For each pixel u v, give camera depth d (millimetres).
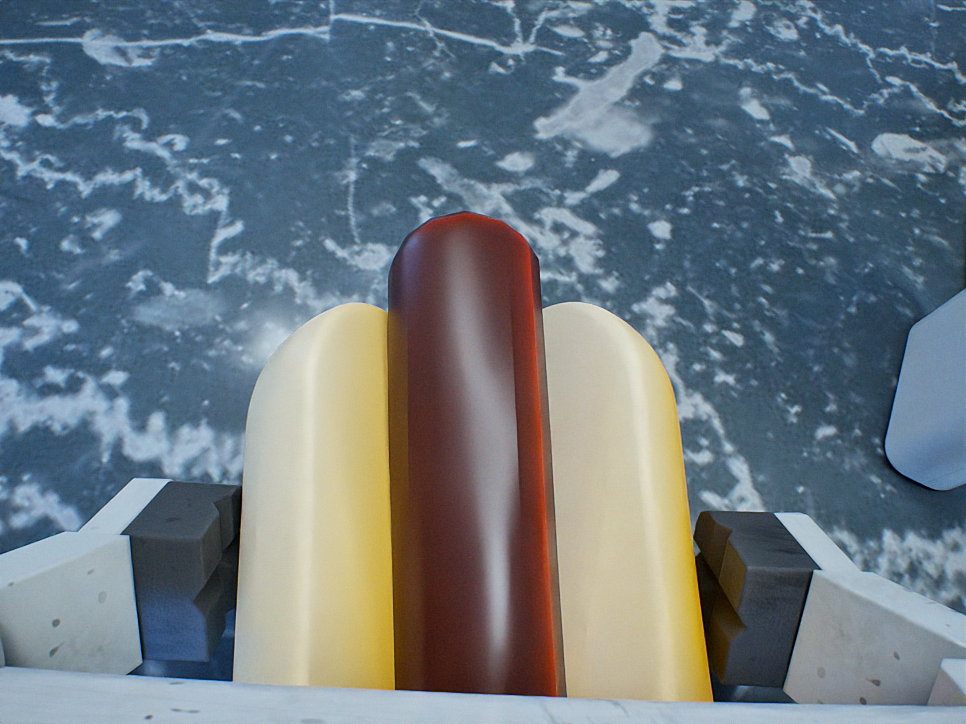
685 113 172
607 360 89
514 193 156
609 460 86
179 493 88
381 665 81
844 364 146
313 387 82
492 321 88
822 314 151
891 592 76
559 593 87
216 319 136
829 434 139
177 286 138
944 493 136
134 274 138
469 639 79
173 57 163
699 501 130
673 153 166
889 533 131
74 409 125
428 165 157
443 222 92
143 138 152
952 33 198
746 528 90
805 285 154
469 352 87
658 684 78
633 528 83
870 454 138
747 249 156
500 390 87
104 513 82
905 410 135
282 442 82
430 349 87
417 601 82
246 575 83
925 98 184
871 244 161
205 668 110
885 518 132
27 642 69
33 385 126
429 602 81
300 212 148
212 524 82
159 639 82
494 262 90
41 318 132
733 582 84
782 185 165
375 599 83
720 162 166
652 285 149
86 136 151
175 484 90
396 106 163
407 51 171
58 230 140
